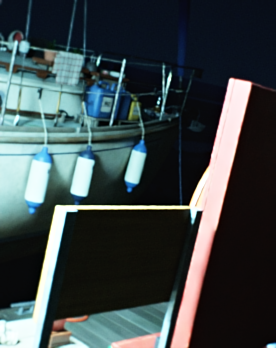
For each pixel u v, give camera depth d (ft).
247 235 7.600
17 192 16.396
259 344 8.517
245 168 7.205
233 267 7.557
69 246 5.310
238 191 7.222
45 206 17.861
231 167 6.646
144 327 16.168
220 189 6.706
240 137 6.624
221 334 7.750
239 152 6.681
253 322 8.246
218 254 6.886
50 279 5.267
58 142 16.776
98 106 18.760
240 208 7.341
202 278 6.811
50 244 5.283
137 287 6.198
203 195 6.844
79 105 19.488
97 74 20.615
